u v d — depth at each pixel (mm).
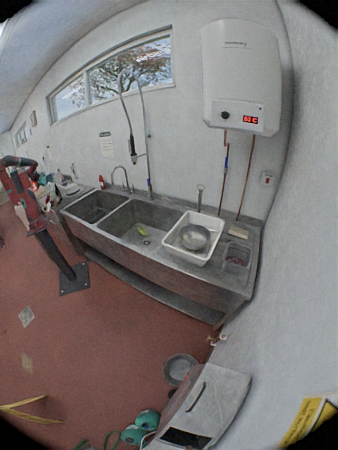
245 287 710
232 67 357
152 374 906
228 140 893
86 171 1904
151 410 580
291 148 624
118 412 546
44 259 1991
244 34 223
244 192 1004
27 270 1773
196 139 1003
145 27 527
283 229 600
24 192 978
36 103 1662
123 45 735
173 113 960
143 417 451
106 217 1297
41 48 509
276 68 302
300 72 295
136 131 1197
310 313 197
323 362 76
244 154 890
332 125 195
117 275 1599
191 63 662
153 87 940
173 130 1044
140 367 960
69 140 1733
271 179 846
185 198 1351
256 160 867
